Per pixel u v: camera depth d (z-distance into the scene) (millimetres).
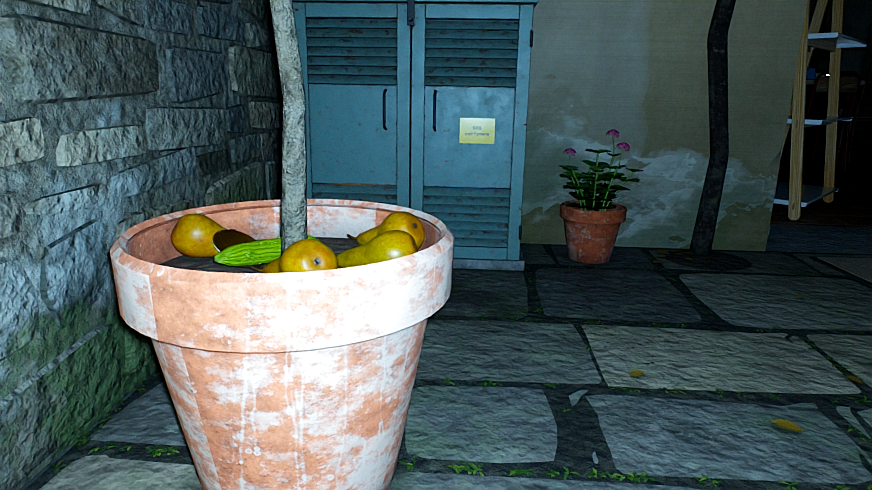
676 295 1921
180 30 1410
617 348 1516
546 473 1015
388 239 855
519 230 2096
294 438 791
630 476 1011
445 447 1084
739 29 2272
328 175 2104
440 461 1044
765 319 1728
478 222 2123
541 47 2337
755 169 2402
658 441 1115
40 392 981
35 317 967
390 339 804
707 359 1462
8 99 903
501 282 2020
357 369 782
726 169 2409
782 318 1738
